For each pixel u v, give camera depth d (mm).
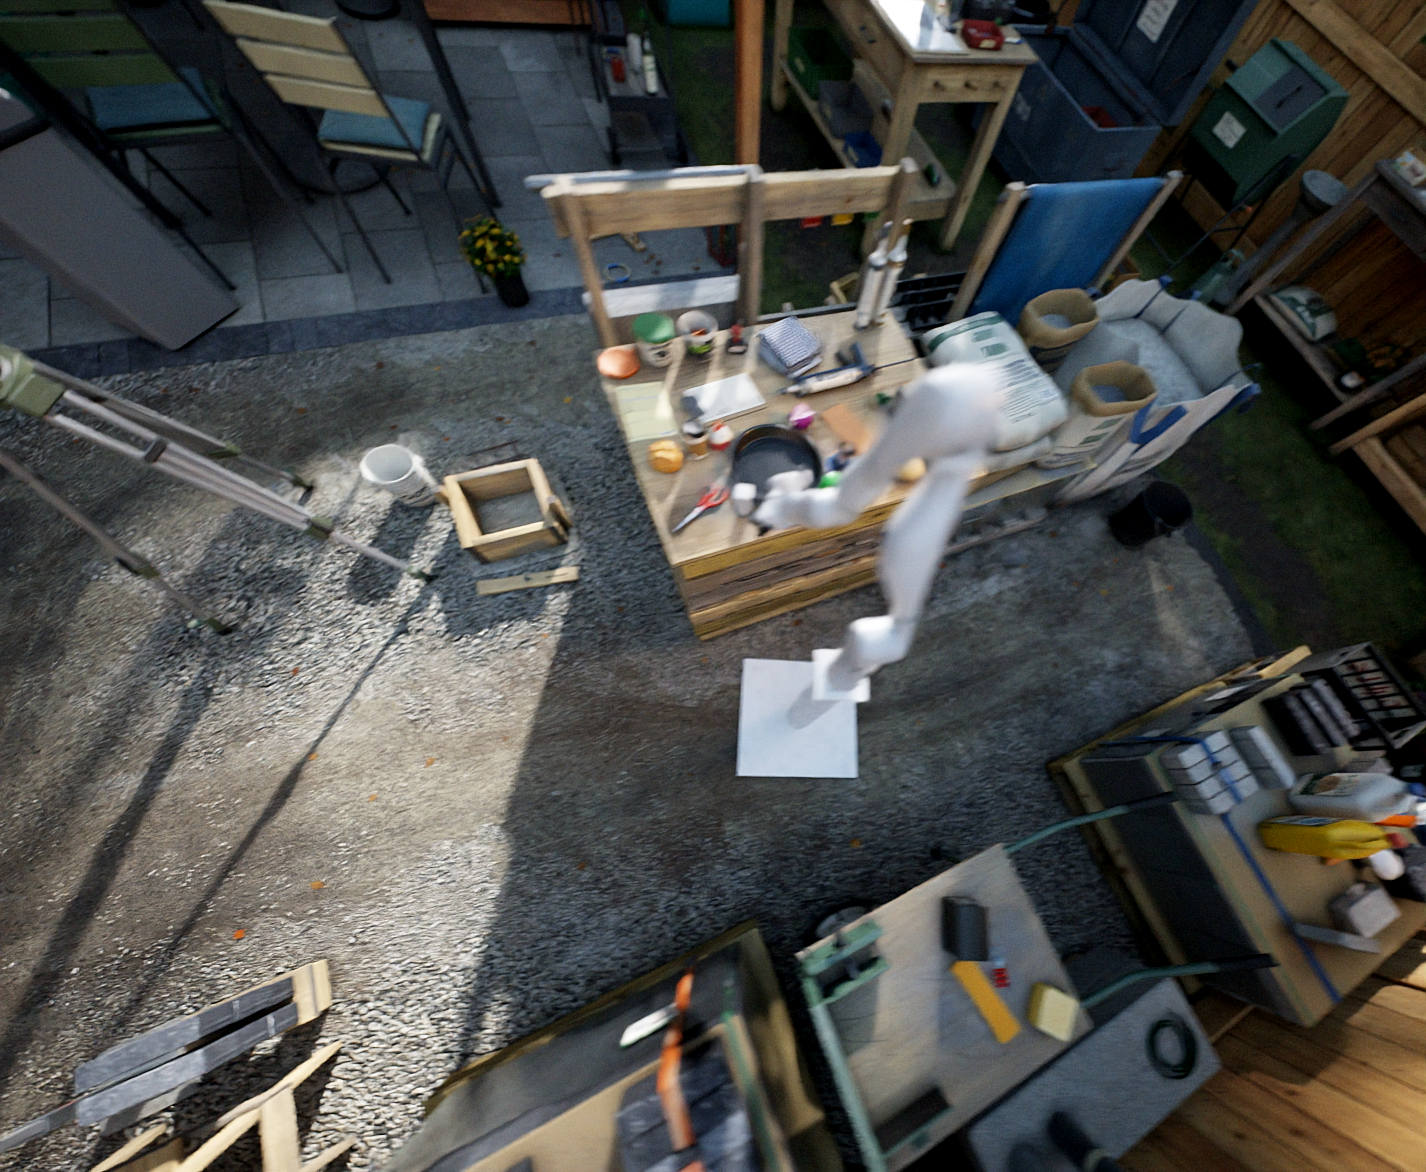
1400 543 2796
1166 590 2382
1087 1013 1440
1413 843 1581
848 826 1758
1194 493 2642
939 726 1944
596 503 2015
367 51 2679
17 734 1438
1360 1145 1151
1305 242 2714
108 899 1352
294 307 2072
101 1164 1131
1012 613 2181
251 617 1652
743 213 1250
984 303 1867
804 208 1299
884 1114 1153
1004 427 1478
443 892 1489
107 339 1884
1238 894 1456
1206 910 1545
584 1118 918
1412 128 2580
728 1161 871
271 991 1220
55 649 1524
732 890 1624
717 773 1739
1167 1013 1402
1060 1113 1265
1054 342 1648
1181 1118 1376
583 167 2669
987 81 2210
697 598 1453
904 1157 1133
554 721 1704
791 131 3110
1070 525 2421
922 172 2780
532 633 1790
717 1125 887
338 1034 1345
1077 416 1614
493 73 2800
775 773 1759
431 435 1985
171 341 1878
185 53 2444
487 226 1984
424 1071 1350
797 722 1676
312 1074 1310
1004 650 2112
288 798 1499
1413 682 2444
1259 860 1505
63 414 1764
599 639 1831
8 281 1893
